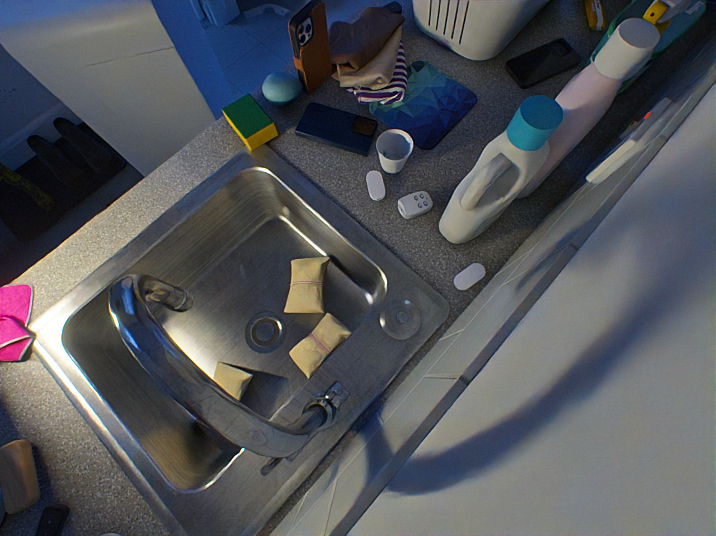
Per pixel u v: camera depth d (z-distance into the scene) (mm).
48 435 528
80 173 1629
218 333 739
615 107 692
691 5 618
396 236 616
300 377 711
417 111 693
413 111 693
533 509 102
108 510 498
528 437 134
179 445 590
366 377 545
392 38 719
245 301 759
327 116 676
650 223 198
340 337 664
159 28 872
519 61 717
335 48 723
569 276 252
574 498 93
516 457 131
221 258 787
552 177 648
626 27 377
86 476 511
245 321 746
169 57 943
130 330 214
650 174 279
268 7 2007
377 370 547
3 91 1470
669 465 77
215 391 214
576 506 90
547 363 171
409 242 613
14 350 551
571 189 608
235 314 751
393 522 181
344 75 693
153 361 206
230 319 748
